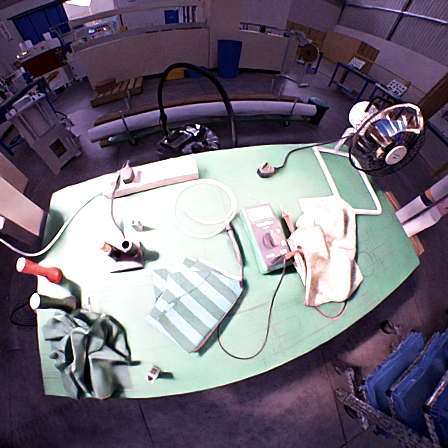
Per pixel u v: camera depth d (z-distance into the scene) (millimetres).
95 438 477
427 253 1222
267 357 269
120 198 423
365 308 308
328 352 858
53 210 395
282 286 338
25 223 324
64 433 443
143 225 390
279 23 3977
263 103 1660
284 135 1898
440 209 690
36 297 189
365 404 467
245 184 460
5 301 801
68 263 329
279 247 344
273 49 2733
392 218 441
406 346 568
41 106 991
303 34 2167
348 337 898
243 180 466
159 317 281
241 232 393
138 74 2660
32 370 609
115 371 229
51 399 544
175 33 2119
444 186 550
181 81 2709
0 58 4182
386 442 427
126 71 2504
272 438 572
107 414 586
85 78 3546
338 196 444
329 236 385
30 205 351
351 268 322
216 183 449
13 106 844
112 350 243
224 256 365
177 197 427
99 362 219
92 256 344
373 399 449
